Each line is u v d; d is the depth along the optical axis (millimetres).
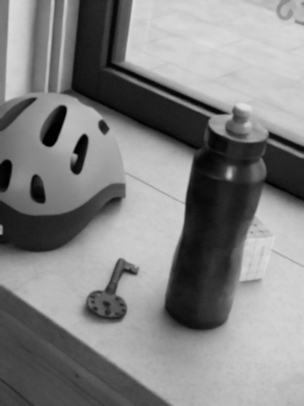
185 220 712
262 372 713
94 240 866
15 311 769
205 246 702
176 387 678
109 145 871
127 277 813
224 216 676
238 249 712
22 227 803
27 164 790
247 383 696
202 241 700
